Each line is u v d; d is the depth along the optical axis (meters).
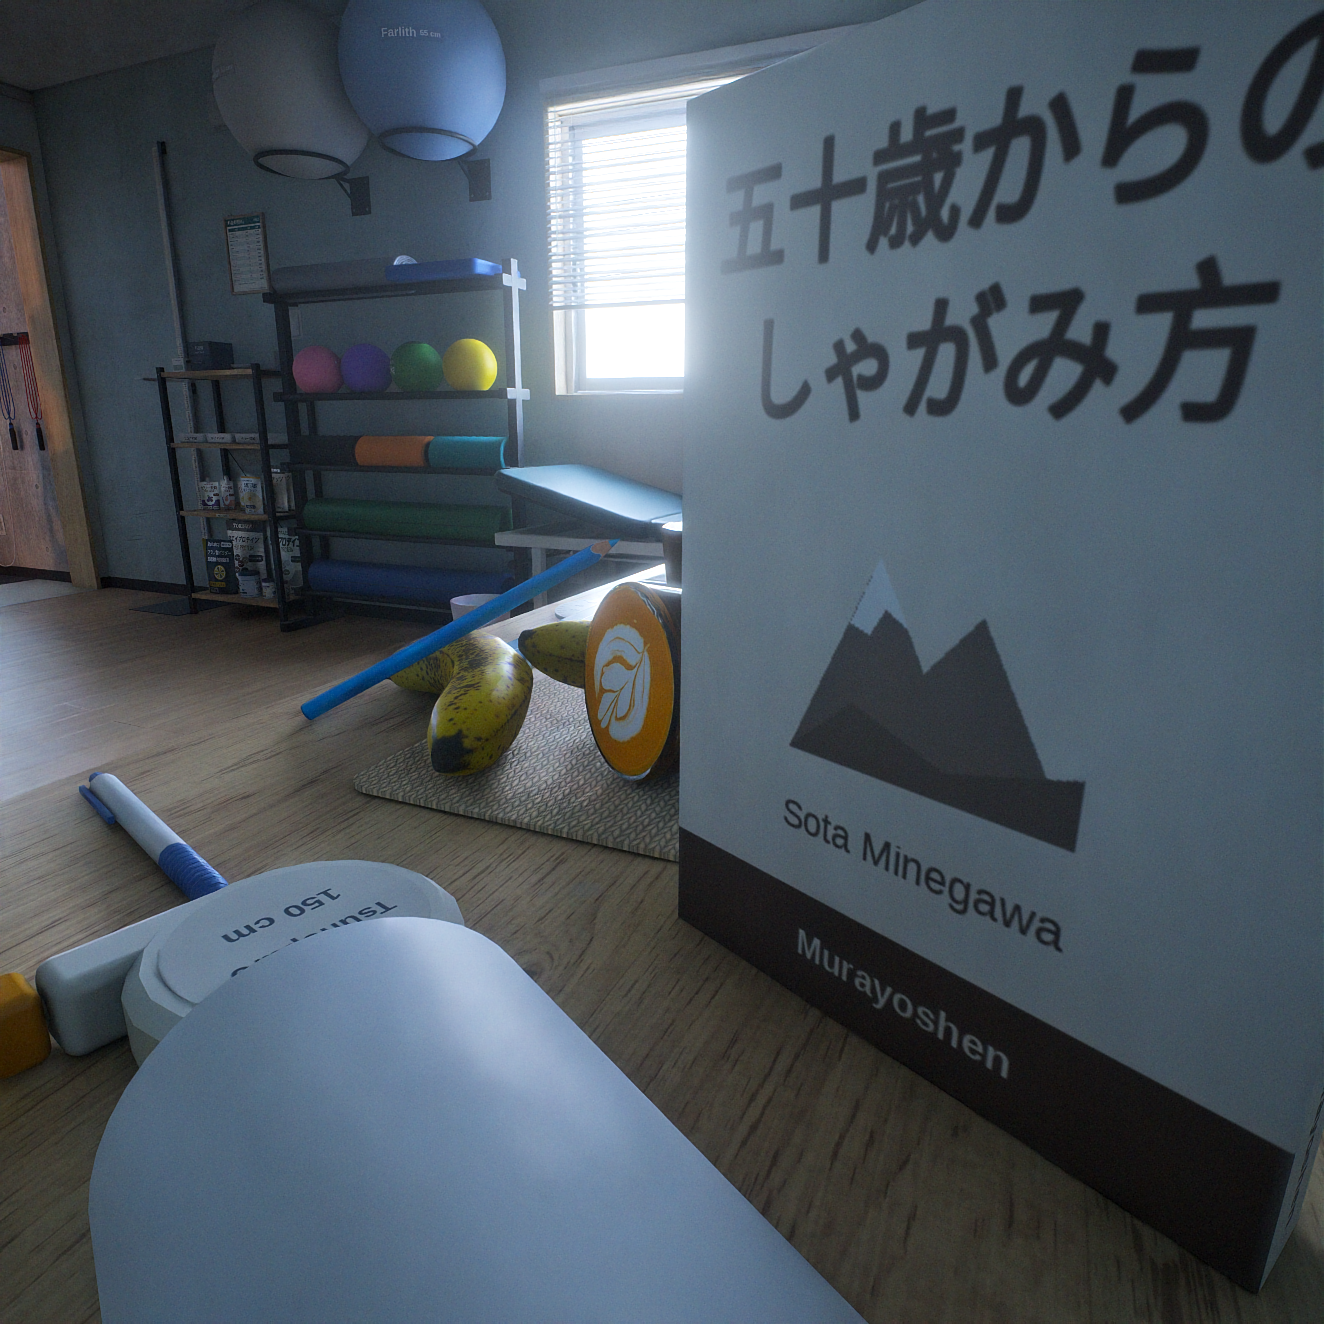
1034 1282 0.142
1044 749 0.152
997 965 0.167
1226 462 0.123
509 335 3.041
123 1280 0.091
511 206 3.173
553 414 3.312
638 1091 0.110
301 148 2.998
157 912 0.250
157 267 3.949
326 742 0.384
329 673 3.043
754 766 0.212
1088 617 0.142
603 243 3.028
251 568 4.000
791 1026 0.204
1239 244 0.117
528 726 0.397
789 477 0.188
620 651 0.333
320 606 4.046
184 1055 0.107
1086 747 0.146
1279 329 0.115
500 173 3.158
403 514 3.363
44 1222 0.151
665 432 3.146
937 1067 0.183
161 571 4.445
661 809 0.312
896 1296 0.140
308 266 3.273
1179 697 0.133
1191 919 0.137
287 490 3.831
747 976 0.222
